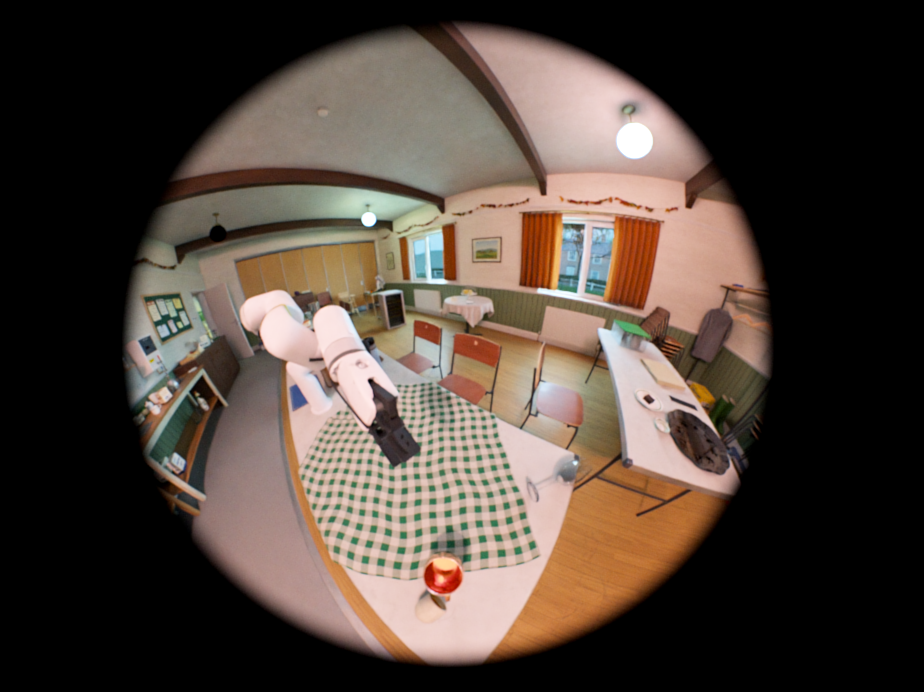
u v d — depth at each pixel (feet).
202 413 2.546
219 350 4.931
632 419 1.622
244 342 8.103
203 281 4.838
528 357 7.892
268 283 9.587
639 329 3.531
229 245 5.781
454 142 3.769
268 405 4.717
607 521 1.529
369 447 1.753
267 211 4.938
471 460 1.625
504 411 5.005
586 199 4.772
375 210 10.250
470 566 0.661
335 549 0.657
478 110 2.191
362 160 4.138
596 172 3.752
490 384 6.276
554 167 4.467
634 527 1.122
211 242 3.604
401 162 4.843
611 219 4.467
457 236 10.329
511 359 7.820
